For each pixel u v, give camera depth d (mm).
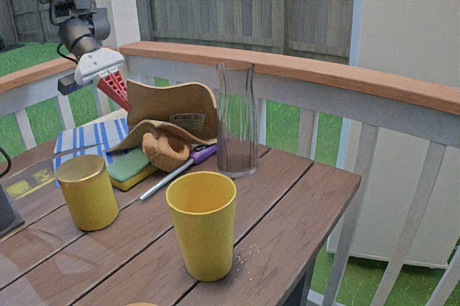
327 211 499
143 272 407
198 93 596
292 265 408
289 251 430
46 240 458
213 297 370
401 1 728
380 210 1053
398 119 528
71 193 439
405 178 963
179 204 388
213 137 671
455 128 466
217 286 385
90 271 407
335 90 584
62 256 430
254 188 564
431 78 792
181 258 428
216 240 349
